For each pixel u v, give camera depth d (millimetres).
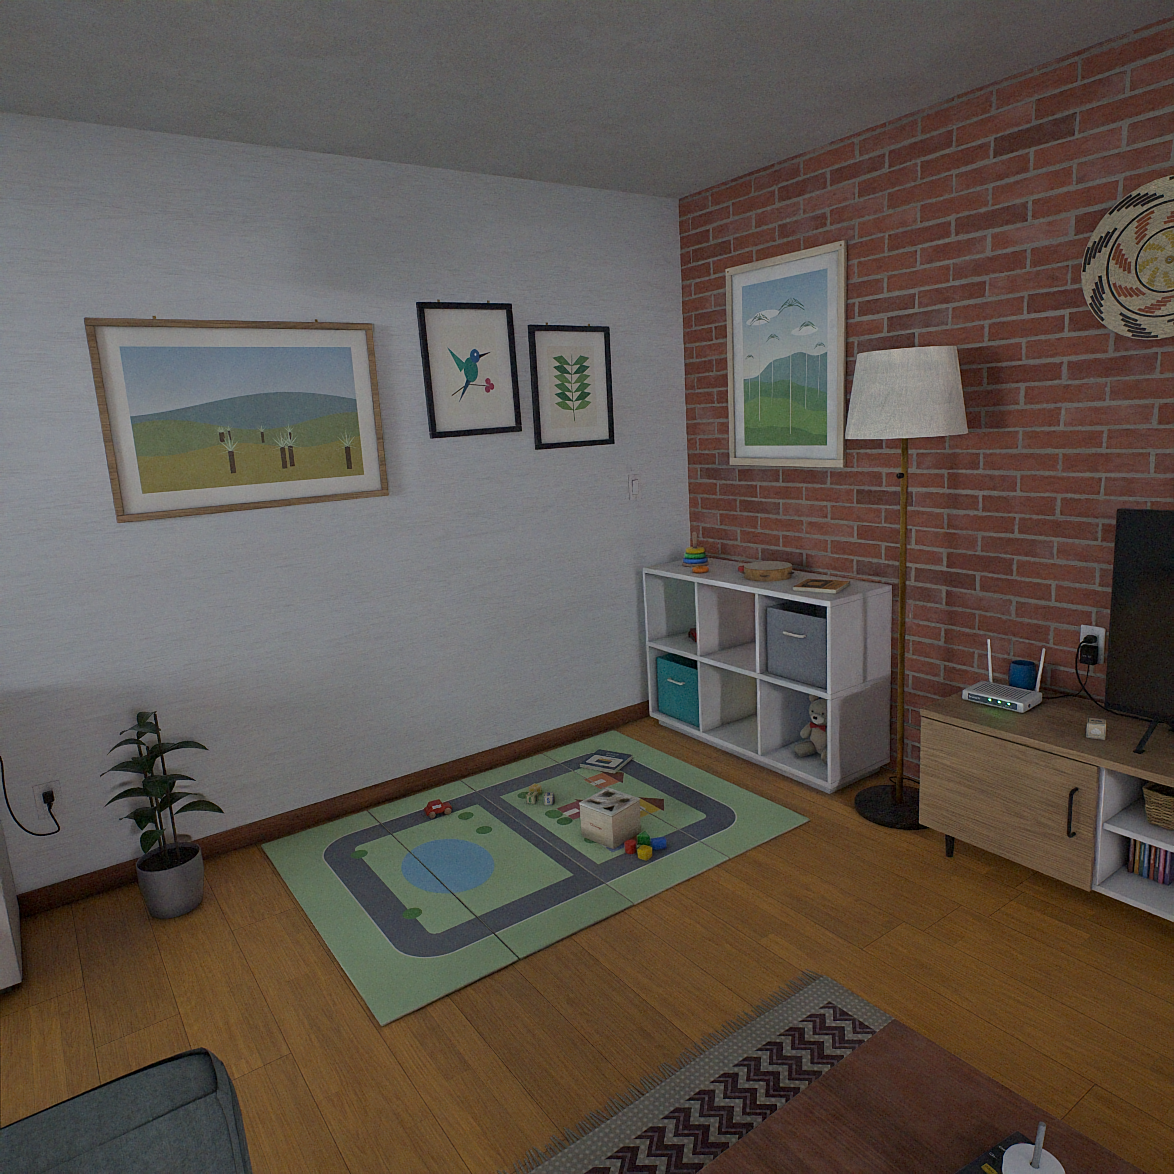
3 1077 1961
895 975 2126
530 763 3550
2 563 2487
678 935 2341
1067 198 2459
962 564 2915
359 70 2226
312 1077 1905
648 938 2336
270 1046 2009
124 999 2211
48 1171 1009
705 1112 1743
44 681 2586
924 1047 1340
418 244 3102
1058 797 2269
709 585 3555
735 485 3762
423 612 3299
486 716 3527
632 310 3704
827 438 3289
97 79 2186
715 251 3635
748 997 2079
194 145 2641
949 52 2339
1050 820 2298
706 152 3117
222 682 2892
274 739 3021
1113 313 2371
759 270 3436
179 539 2757
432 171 3098
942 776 2557
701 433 3889
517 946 2320
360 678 3182
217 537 2824
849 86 2547
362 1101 1828
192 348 2696
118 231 2552
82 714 2657
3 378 2433
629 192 3614
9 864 2558
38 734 2594
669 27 2085
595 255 3556
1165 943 2186
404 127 2669
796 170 3225
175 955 2387
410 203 3065
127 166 2544
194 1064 1167
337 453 3010
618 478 3775
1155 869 2237
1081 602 2608
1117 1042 1866
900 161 2869
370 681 3207
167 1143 1075
